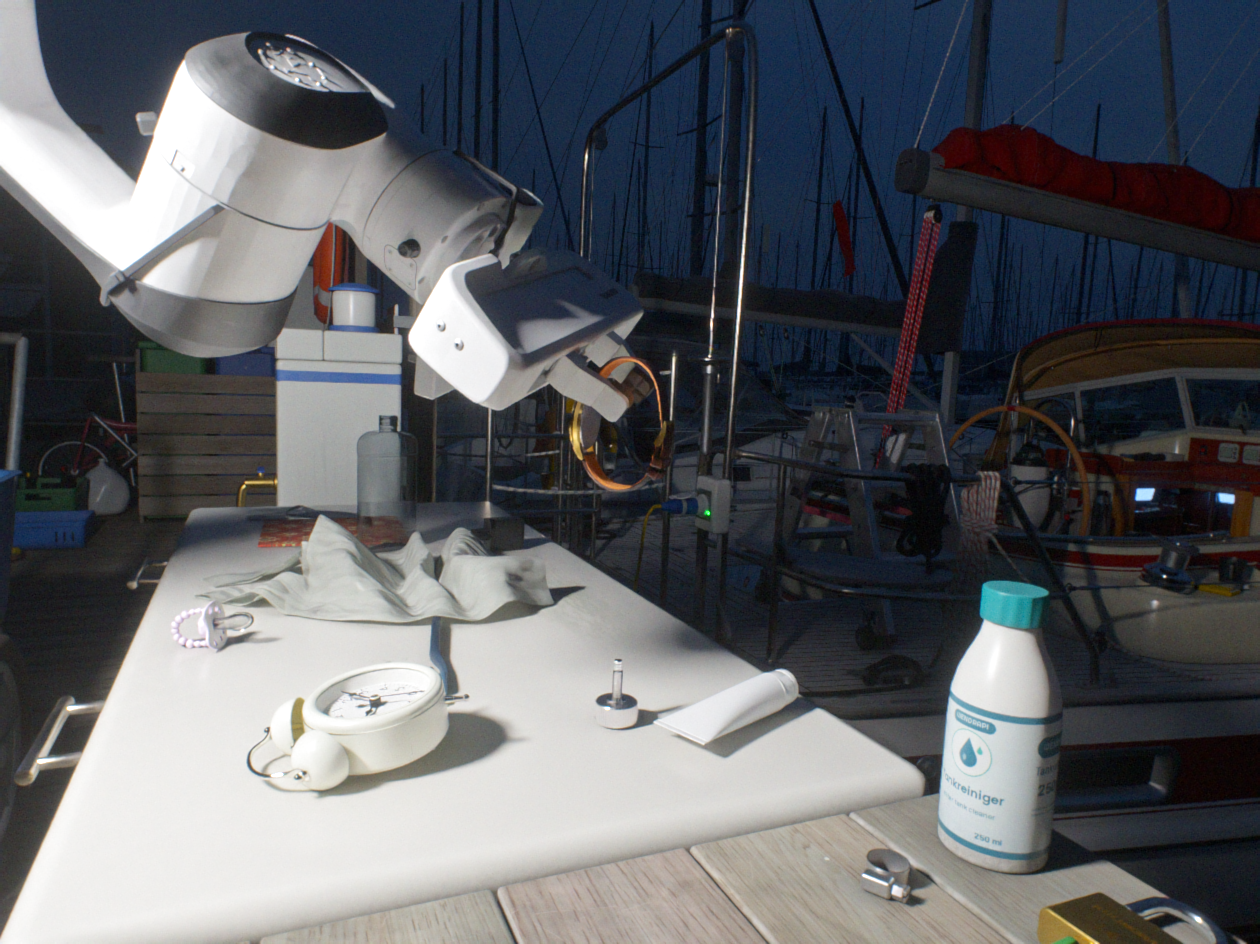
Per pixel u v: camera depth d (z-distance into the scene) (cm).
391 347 199.9
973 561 226.9
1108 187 396.3
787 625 295.2
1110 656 275.7
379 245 51.3
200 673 68.8
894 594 224.3
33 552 355.0
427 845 45.6
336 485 198.7
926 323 963.3
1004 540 320.2
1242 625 274.4
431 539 125.6
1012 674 44.5
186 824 46.6
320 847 44.9
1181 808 246.0
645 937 38.9
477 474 792.2
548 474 458.3
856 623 301.2
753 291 869.8
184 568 102.4
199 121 41.7
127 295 46.5
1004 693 44.4
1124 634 282.2
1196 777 245.6
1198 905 263.0
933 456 300.3
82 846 44.1
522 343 45.7
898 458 316.4
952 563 292.4
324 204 46.7
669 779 54.1
